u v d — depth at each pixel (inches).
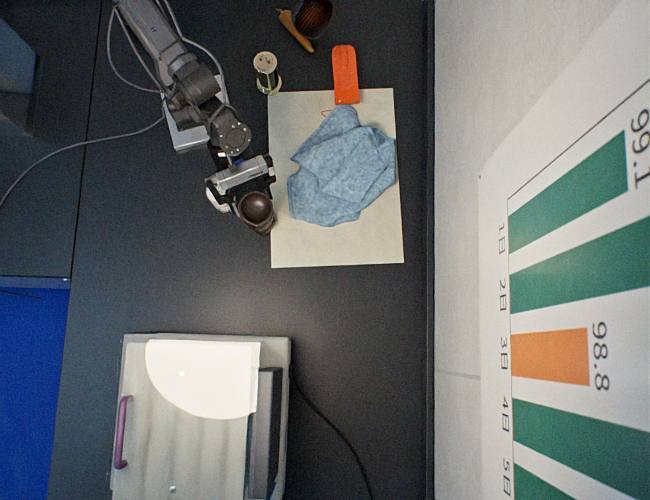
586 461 17.38
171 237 48.99
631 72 15.47
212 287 48.25
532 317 22.40
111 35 52.27
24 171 49.98
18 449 77.90
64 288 76.54
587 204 17.89
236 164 39.35
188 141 49.75
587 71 18.19
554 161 20.68
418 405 46.61
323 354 47.30
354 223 49.25
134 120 50.84
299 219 48.77
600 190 17.05
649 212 14.37
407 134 50.69
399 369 47.11
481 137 32.91
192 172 50.01
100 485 45.45
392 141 49.73
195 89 35.95
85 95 51.24
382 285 48.32
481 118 33.05
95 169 50.03
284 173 50.01
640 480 14.39
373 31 52.42
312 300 48.08
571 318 18.79
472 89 35.46
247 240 48.97
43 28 52.37
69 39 52.19
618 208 15.94
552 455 19.99
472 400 33.01
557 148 20.44
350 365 47.15
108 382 46.85
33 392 79.23
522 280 23.70
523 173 24.01
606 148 16.76
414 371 47.09
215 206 49.48
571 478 18.40
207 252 48.77
